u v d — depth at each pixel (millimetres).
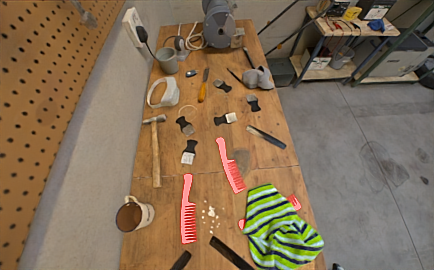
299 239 411
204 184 533
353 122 1605
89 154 389
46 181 279
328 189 1318
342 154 1453
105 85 468
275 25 1572
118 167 503
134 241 463
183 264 429
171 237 465
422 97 1719
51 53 280
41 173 251
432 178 1293
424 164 1357
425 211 1177
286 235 449
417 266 1013
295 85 1809
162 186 536
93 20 327
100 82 447
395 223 1160
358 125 1586
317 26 1319
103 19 433
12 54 217
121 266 434
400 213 1189
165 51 744
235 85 730
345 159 1430
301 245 399
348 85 1841
